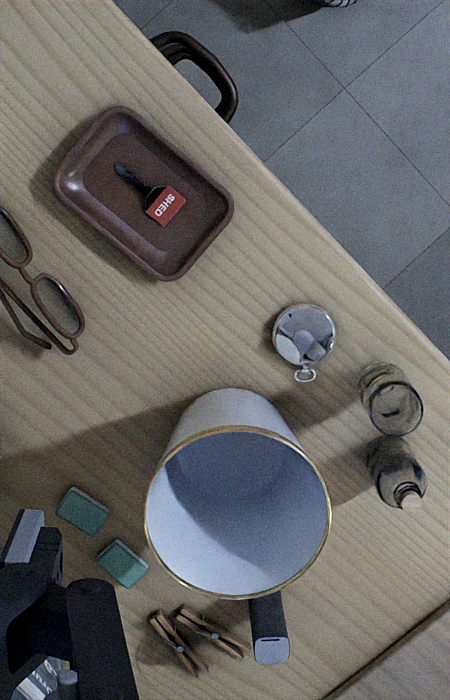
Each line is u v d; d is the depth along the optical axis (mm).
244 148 720
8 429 727
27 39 671
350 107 1629
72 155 678
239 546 691
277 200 732
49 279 702
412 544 813
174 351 741
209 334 743
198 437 604
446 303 1733
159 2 1532
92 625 208
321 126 1627
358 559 807
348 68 1615
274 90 1599
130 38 686
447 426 797
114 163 697
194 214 716
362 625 821
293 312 740
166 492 684
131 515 761
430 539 816
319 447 779
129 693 185
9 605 210
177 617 776
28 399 726
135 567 756
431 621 822
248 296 743
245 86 1588
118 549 750
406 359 778
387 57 1624
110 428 743
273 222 735
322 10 1586
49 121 687
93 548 760
